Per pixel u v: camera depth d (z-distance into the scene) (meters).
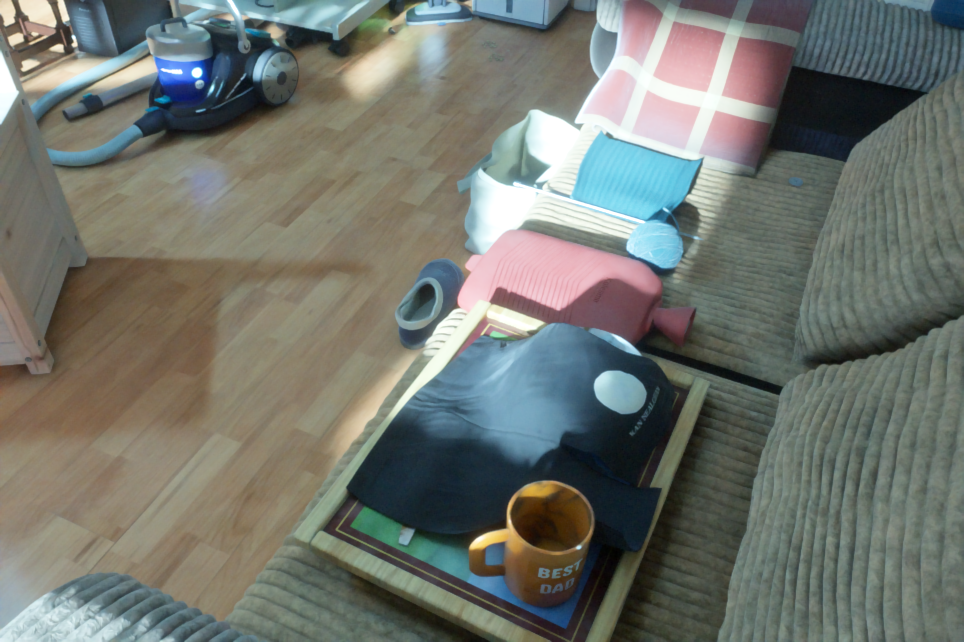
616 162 1.458
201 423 1.601
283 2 2.834
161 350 1.747
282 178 2.245
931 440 0.697
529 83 2.690
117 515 1.443
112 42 2.711
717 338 1.158
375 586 0.855
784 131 1.591
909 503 0.662
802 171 1.478
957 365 0.750
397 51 2.849
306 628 0.821
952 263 0.971
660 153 1.486
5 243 1.584
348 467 0.899
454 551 0.839
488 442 0.937
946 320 1.004
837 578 0.671
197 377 1.691
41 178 1.780
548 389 0.917
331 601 0.844
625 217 1.359
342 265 1.971
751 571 0.749
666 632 0.835
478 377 1.016
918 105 1.264
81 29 2.718
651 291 1.169
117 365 1.712
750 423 1.031
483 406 0.972
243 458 1.540
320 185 2.224
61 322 1.805
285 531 1.426
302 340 1.778
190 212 2.120
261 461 1.536
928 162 1.067
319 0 2.913
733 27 1.476
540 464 0.908
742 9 1.479
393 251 2.015
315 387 1.677
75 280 1.911
